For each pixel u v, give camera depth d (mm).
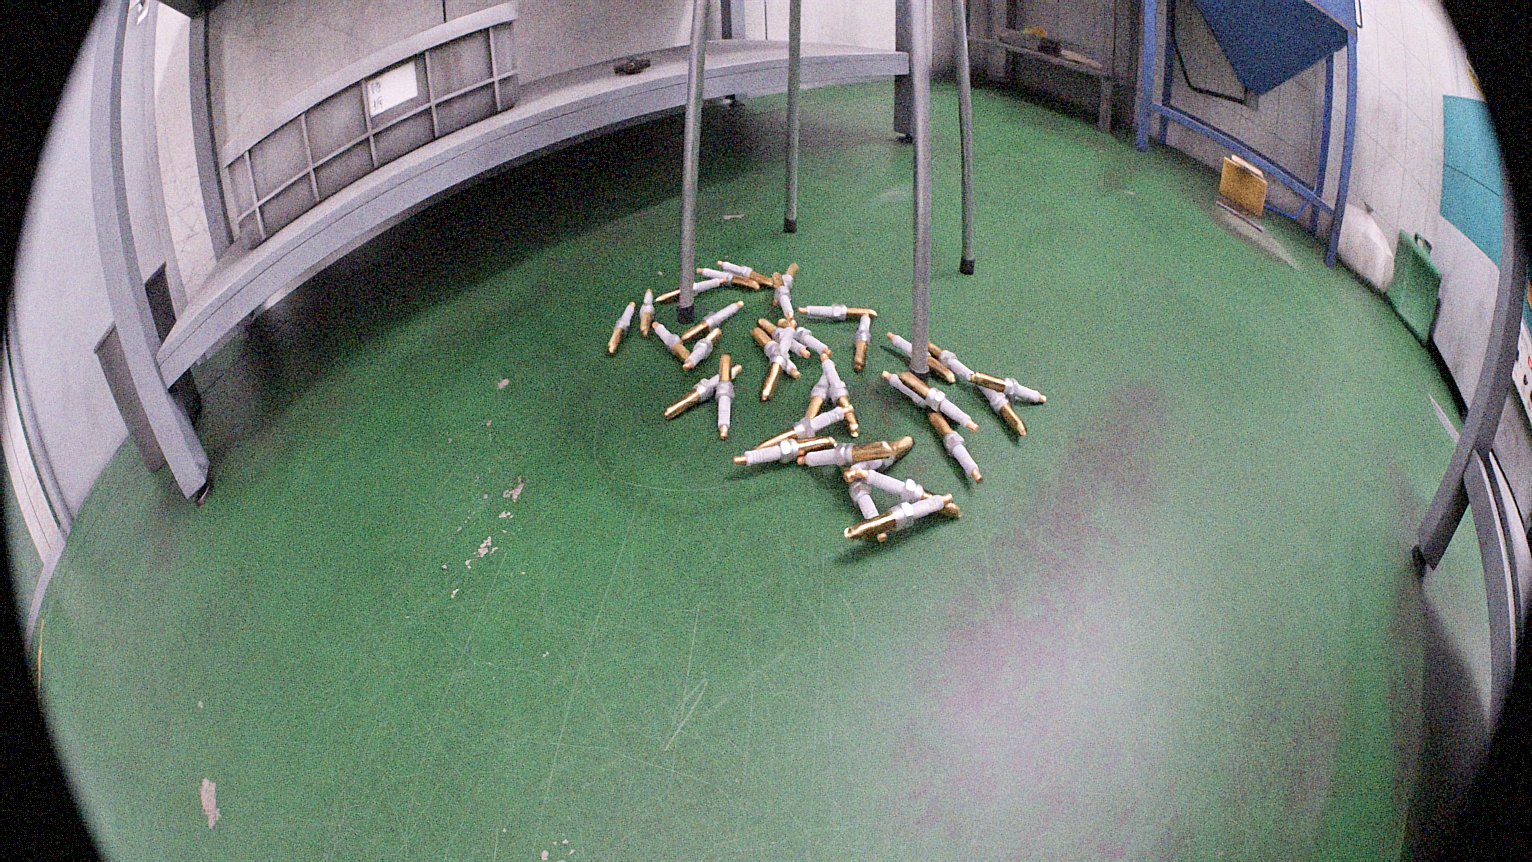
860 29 1696
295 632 282
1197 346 525
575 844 217
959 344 517
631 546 359
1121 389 464
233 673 236
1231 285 676
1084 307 577
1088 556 333
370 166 536
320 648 277
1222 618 275
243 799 163
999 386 440
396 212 494
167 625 236
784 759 256
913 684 283
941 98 1636
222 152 320
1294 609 258
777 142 1086
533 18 992
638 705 279
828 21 1589
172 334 297
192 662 223
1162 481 375
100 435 388
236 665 242
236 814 150
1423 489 284
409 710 259
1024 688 272
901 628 310
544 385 492
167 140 361
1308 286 760
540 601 326
